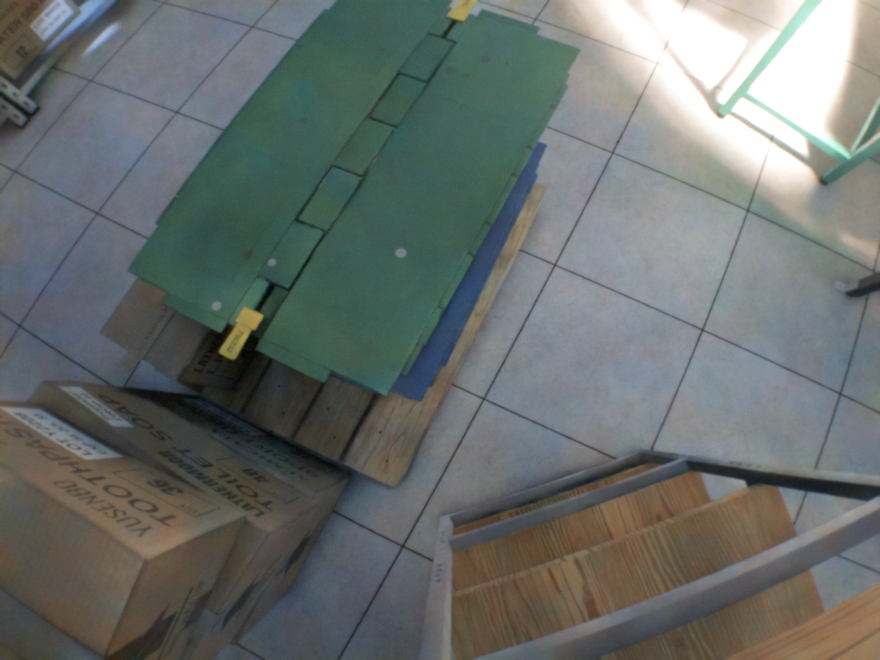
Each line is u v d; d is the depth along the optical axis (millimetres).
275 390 992
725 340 1148
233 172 557
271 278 522
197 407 1001
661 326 1160
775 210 1238
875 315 1157
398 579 1022
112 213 1268
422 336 503
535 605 586
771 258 1202
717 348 1143
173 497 513
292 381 997
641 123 1312
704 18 1421
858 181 1261
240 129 573
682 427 1097
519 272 1201
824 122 1314
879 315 1157
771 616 572
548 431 1101
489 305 1075
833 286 1180
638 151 1288
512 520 817
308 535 910
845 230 1221
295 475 850
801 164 1275
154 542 400
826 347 1138
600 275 1196
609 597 586
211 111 1348
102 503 416
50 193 1293
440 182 548
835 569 999
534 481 1073
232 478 684
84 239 1250
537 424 1106
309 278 521
